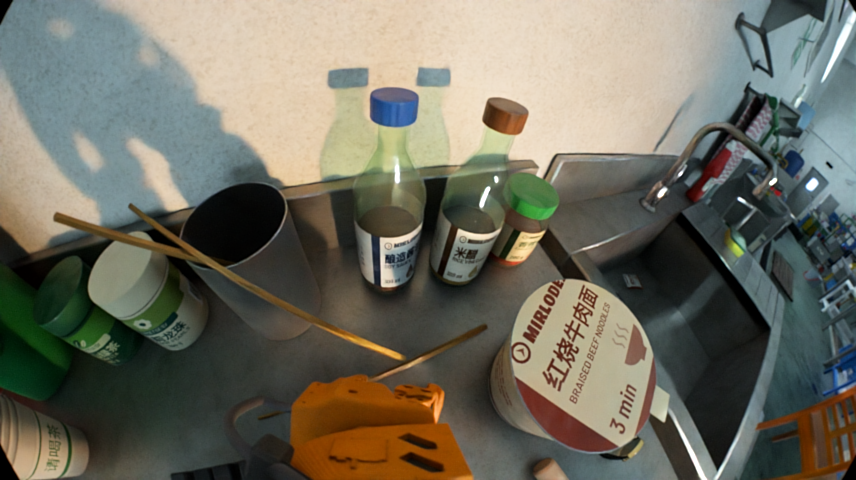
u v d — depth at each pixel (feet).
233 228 0.645
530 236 0.888
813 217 10.905
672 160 1.610
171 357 0.593
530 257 1.117
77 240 0.468
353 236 0.990
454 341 0.806
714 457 0.557
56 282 0.323
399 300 0.902
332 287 0.894
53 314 0.274
